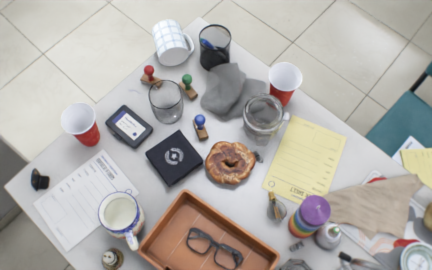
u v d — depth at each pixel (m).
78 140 0.944
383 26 2.090
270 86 0.965
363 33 2.067
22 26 2.090
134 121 0.985
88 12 2.125
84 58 1.996
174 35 1.023
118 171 0.947
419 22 2.107
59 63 1.984
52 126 1.833
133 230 0.825
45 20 2.105
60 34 2.062
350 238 0.881
